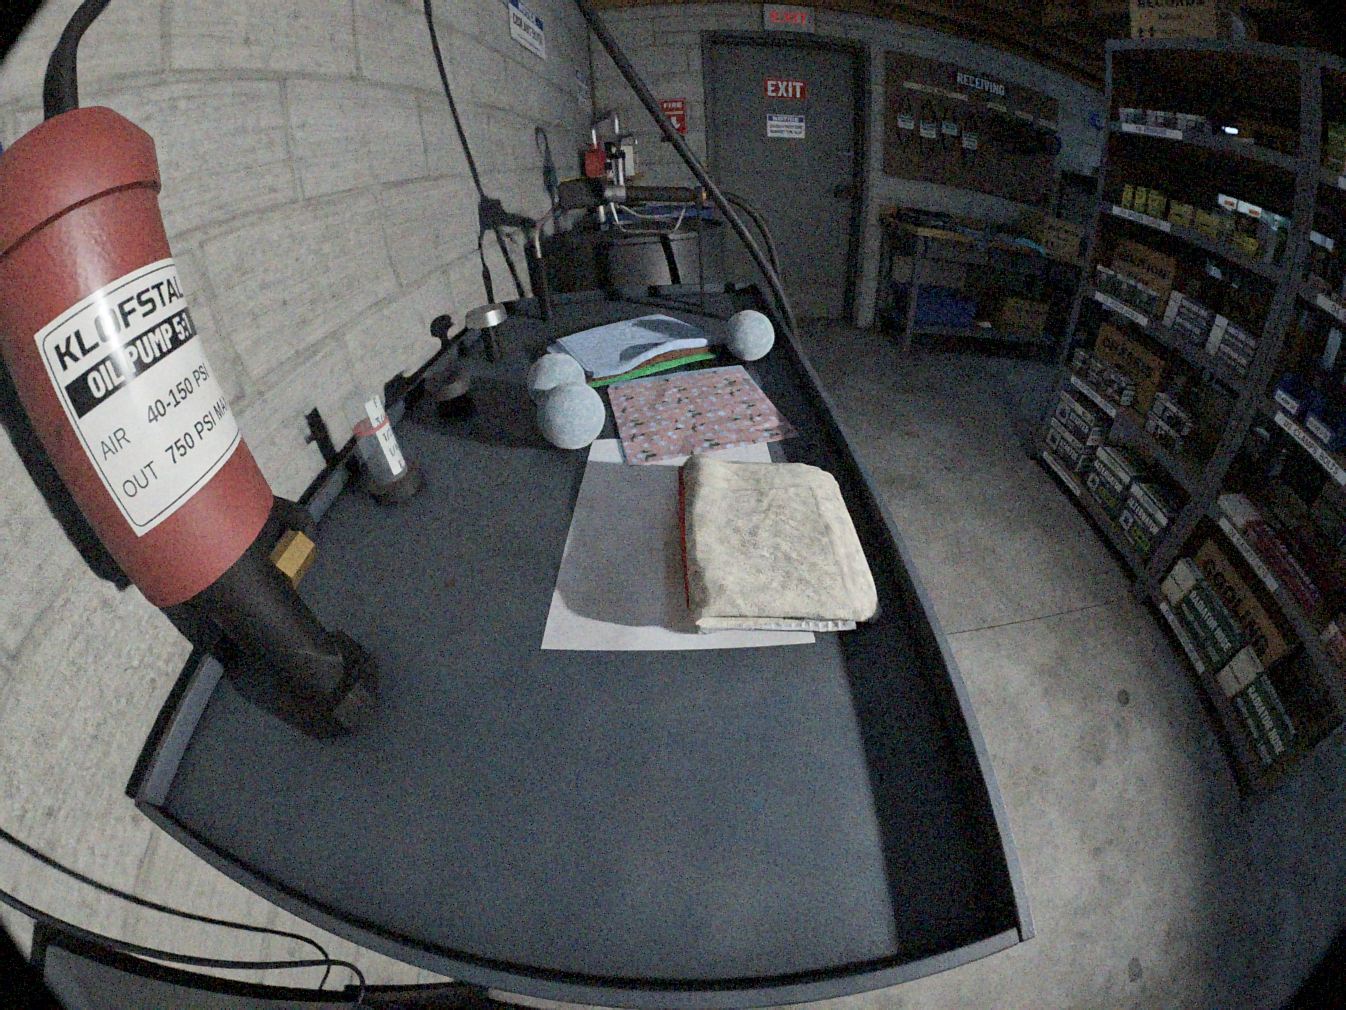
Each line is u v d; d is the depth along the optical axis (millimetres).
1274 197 511
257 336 405
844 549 370
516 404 671
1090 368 1401
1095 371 1373
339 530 463
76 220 59
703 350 741
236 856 174
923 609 319
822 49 2097
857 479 466
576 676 323
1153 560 1088
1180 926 339
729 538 381
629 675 323
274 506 287
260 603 213
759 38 2012
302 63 336
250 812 206
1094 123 1918
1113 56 719
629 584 391
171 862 178
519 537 443
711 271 1284
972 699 1033
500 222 1150
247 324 385
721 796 249
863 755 260
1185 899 387
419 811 235
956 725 253
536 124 1353
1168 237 1057
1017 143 2134
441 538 447
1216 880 366
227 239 326
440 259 849
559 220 1747
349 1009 242
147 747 208
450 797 246
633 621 361
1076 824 688
